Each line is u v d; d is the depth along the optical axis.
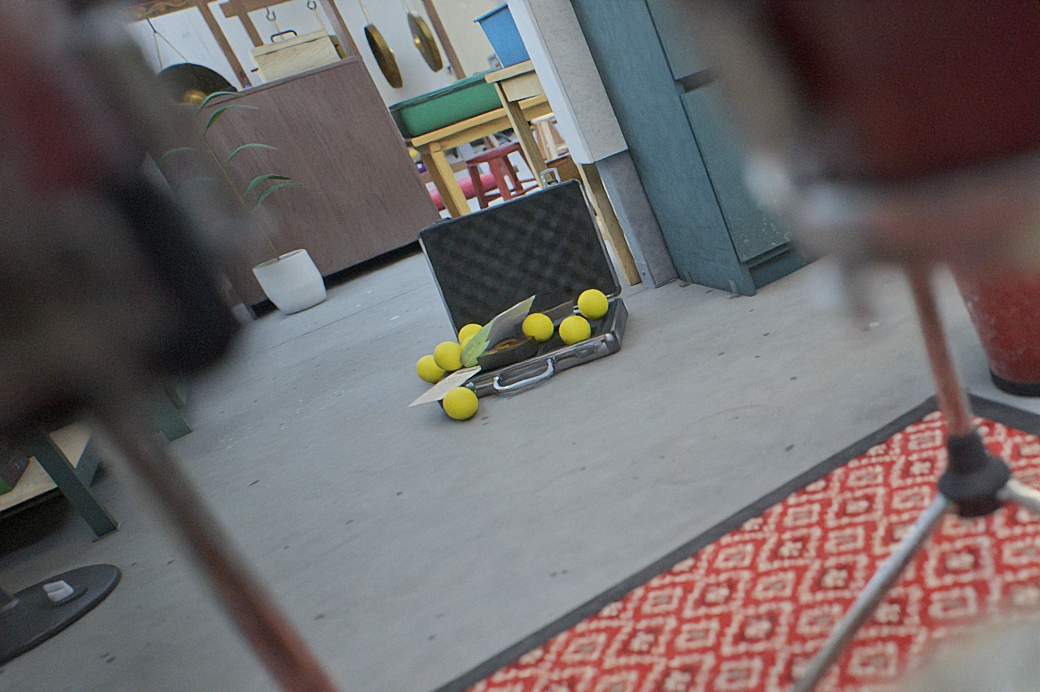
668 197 2.207
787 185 0.231
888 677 0.868
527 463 1.613
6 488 1.899
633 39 1.943
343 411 2.254
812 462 1.305
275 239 3.875
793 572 1.068
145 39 0.256
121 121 0.236
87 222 0.179
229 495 1.940
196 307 0.182
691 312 2.129
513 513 1.448
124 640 1.456
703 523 1.243
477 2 10.079
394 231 4.103
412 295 3.346
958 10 0.185
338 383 2.516
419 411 2.071
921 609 0.942
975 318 1.270
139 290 0.188
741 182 1.999
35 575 1.853
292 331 3.415
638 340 2.058
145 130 0.259
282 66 3.782
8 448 0.191
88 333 0.160
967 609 0.920
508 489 1.537
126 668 1.367
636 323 2.182
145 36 0.256
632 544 1.249
